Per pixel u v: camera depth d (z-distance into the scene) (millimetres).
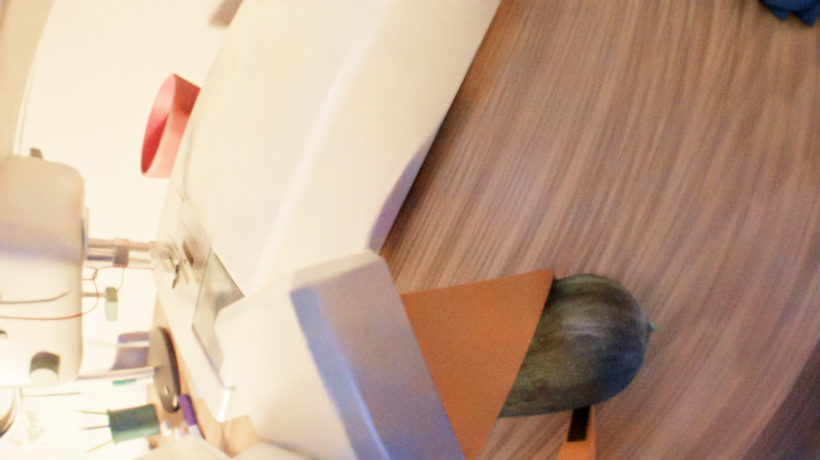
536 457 126
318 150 119
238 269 136
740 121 89
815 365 303
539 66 150
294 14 140
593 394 83
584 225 132
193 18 337
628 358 79
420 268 179
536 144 149
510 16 162
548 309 101
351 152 132
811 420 267
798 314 65
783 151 75
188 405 344
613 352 80
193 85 244
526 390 95
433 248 176
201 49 369
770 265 77
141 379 440
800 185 69
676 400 94
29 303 74
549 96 146
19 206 78
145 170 256
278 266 131
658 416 98
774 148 78
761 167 82
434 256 175
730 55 89
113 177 351
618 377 80
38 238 77
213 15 355
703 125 101
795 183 71
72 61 243
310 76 123
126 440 386
